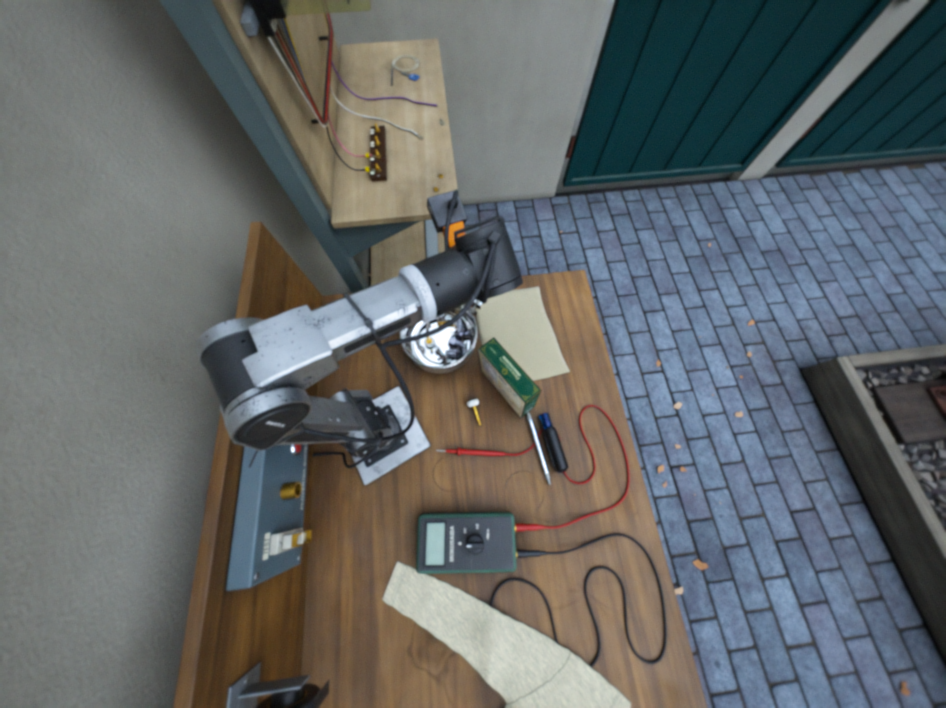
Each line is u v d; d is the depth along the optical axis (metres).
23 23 0.370
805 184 2.019
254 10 0.491
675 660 0.560
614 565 0.609
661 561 0.612
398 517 0.635
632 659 0.560
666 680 0.550
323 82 0.819
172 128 0.562
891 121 1.797
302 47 0.707
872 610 1.247
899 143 1.943
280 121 0.589
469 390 0.726
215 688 0.380
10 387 0.327
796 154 1.926
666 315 1.694
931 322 1.687
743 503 1.378
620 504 0.646
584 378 0.738
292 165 0.626
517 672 0.550
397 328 0.330
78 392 0.383
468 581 0.599
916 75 1.576
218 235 0.645
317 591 0.592
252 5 0.486
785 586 1.274
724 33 1.321
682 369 1.587
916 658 1.197
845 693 1.161
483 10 1.153
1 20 0.351
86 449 0.385
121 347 0.438
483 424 0.700
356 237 0.853
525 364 0.747
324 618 0.578
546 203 1.953
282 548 0.465
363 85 0.942
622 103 1.522
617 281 1.761
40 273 0.360
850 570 1.294
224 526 0.420
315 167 0.706
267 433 0.293
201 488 0.540
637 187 2.054
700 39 1.323
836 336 1.655
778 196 1.985
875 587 1.275
